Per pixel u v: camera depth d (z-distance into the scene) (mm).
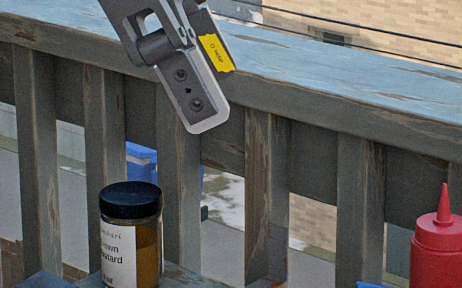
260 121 1334
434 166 1249
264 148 1339
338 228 1298
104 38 1416
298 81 1258
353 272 1299
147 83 1486
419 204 1271
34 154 1593
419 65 1307
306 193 1365
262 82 1278
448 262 1065
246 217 1379
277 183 1356
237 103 1308
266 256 1373
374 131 1201
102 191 1334
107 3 556
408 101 1199
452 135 1145
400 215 1290
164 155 1441
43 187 1611
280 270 1360
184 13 594
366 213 1273
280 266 1359
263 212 1361
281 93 1265
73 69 1565
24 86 1575
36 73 1565
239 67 1304
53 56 1584
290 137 1361
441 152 1157
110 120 1502
